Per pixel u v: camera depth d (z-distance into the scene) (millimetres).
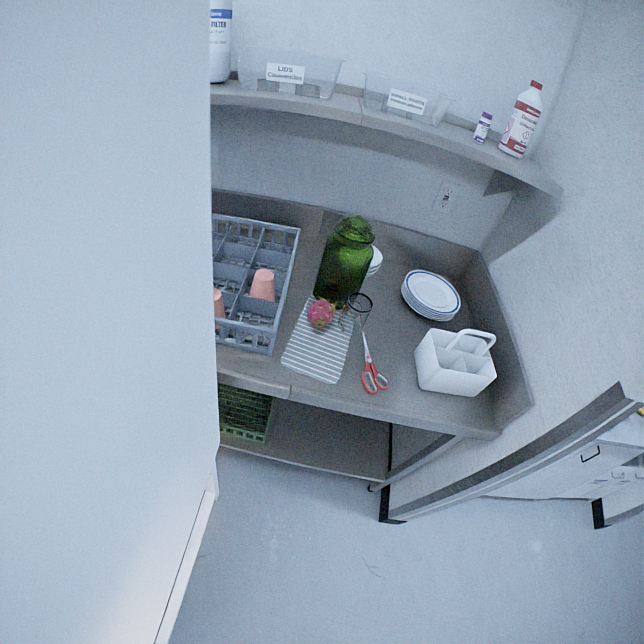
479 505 1362
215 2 547
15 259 100
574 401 482
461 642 903
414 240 1062
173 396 340
